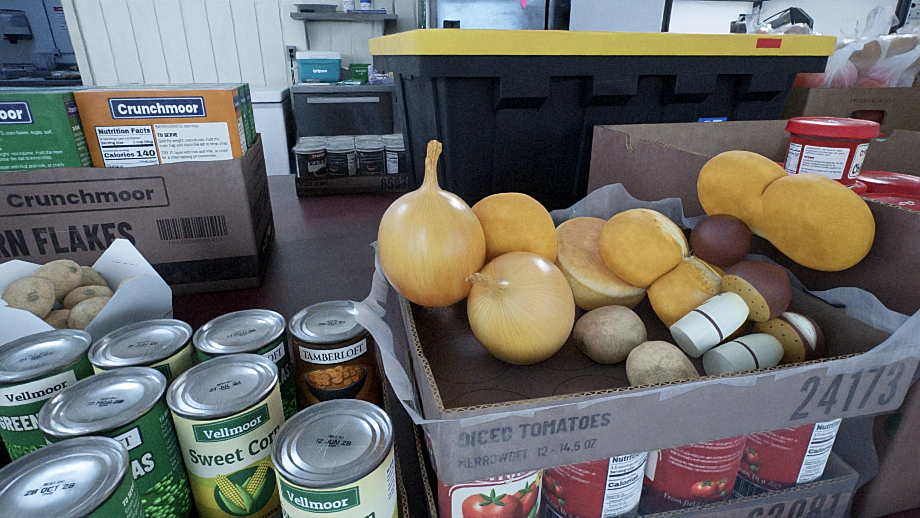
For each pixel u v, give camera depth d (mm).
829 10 2948
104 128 686
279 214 1131
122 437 324
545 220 378
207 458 341
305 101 3428
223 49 3940
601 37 694
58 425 321
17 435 381
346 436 314
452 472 266
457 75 657
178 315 691
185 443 342
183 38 3854
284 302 728
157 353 400
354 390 440
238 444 342
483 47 649
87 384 363
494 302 325
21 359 392
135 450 332
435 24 3290
